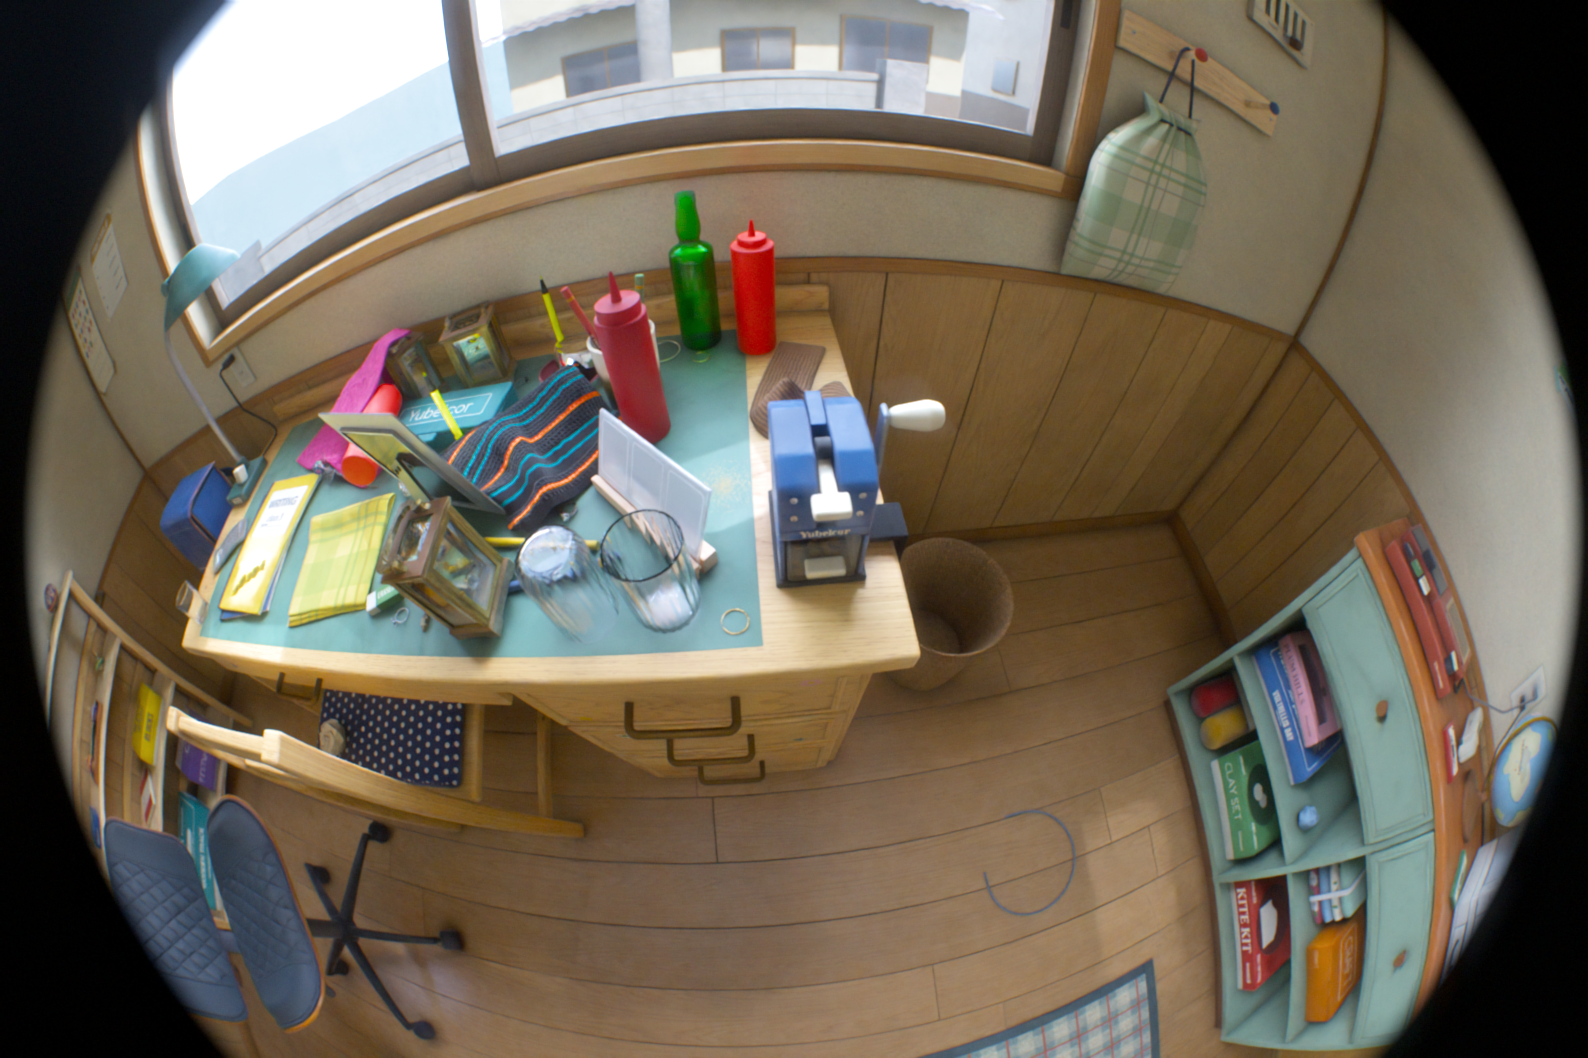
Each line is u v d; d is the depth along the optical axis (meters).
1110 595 1.279
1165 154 0.423
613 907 0.805
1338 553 0.715
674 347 0.666
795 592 0.441
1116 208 0.515
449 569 0.356
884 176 0.568
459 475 0.397
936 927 0.797
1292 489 0.875
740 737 0.646
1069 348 0.837
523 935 0.726
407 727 0.559
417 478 0.417
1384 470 0.542
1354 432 0.629
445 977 0.600
